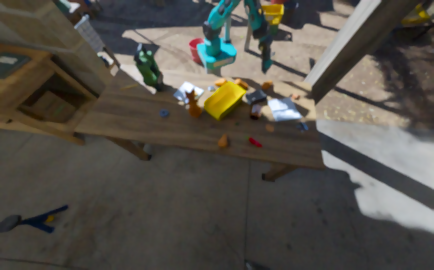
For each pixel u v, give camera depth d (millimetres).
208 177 1662
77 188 1659
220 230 1427
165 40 2942
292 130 1017
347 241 1381
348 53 1050
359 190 1571
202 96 1189
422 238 1399
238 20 3193
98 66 1693
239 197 1556
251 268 1196
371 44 991
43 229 1437
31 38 1423
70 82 1691
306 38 2810
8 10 1248
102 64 1735
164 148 1848
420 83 2195
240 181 1632
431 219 1462
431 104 2031
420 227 1434
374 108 2035
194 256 1346
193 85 1250
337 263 1315
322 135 1871
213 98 1093
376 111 2012
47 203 1603
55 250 1420
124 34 3046
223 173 1678
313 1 3378
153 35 3024
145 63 1002
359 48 1017
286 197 1547
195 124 1064
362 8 930
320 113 2027
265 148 960
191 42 2503
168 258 1347
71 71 1719
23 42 1494
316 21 3035
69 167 1773
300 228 1424
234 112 1105
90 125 1083
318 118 1992
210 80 1272
